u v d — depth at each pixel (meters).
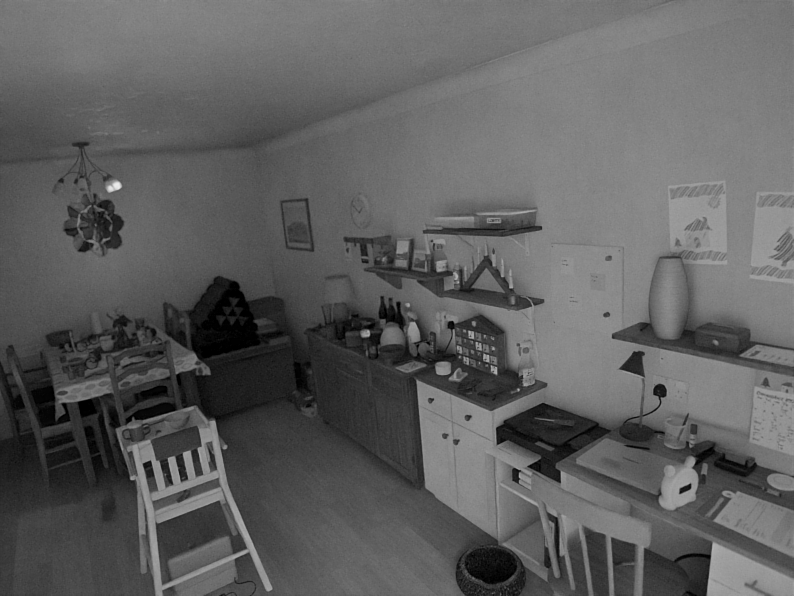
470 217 2.557
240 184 5.286
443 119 2.852
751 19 1.545
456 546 2.608
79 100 2.302
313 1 1.431
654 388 2.066
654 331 1.877
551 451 2.132
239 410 4.589
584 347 2.361
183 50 1.754
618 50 1.938
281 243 5.225
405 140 3.178
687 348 1.737
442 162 2.932
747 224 1.687
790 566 1.303
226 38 1.679
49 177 4.314
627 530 1.394
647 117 1.901
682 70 1.758
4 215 4.160
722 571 1.468
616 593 1.656
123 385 3.438
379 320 3.619
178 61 1.878
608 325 2.217
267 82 2.394
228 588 2.436
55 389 3.211
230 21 1.521
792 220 1.569
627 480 1.765
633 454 1.908
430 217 3.124
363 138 3.570
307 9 1.491
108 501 3.266
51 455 3.970
